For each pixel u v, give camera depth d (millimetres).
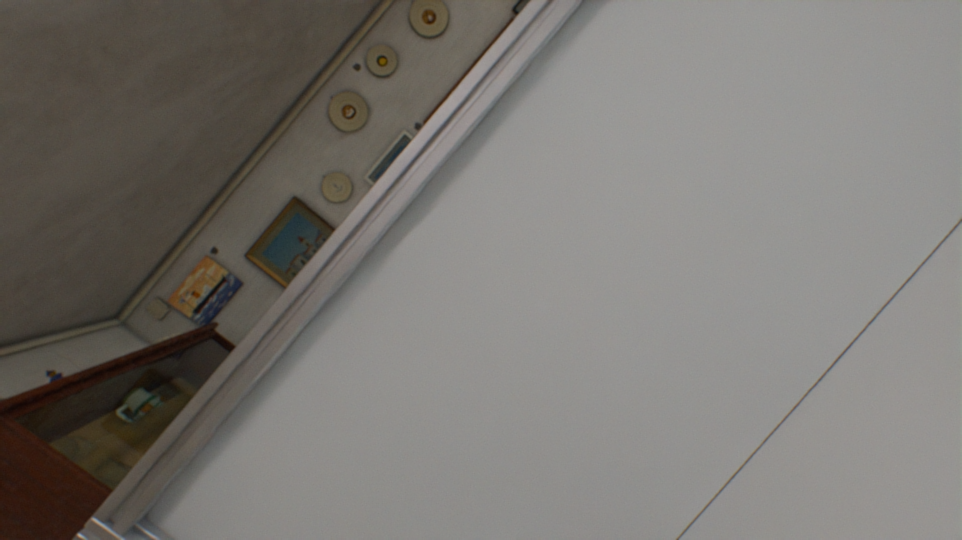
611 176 569
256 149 2583
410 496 587
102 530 526
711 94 568
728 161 577
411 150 512
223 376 520
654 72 561
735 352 599
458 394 580
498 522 598
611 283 580
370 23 2560
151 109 1716
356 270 559
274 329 528
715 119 571
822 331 604
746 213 584
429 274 565
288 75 2319
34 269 1803
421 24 2588
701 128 571
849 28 572
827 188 588
